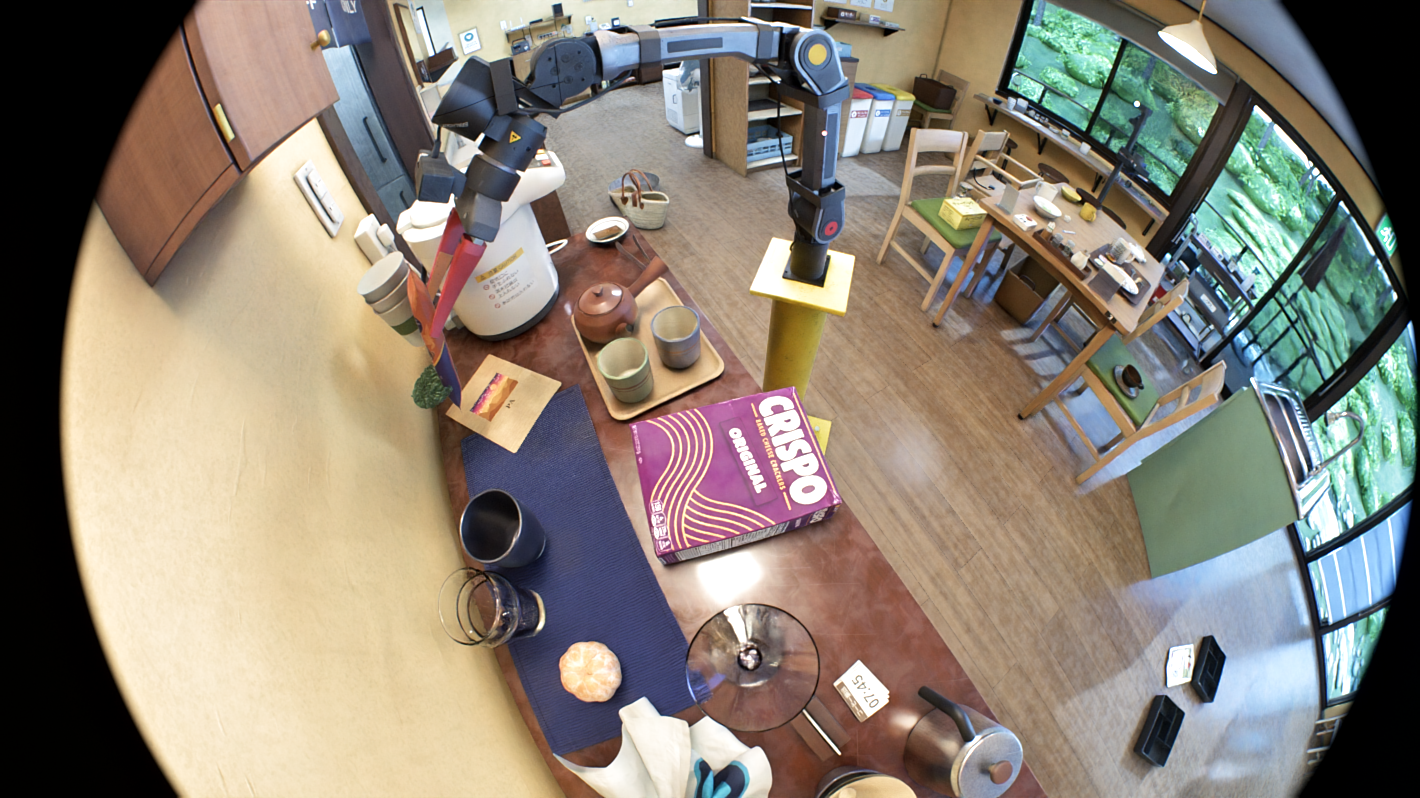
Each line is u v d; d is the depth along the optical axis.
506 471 0.480
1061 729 0.833
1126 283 0.987
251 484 0.138
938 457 1.429
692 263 1.985
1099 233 1.195
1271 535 0.990
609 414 0.530
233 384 0.136
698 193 2.382
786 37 0.302
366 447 0.323
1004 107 2.241
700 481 0.411
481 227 0.286
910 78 2.757
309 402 0.241
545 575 0.414
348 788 0.084
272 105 0.078
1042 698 0.917
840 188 0.514
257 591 0.109
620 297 0.545
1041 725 0.861
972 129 2.854
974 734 0.248
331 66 0.573
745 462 0.430
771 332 0.826
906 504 1.334
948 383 1.611
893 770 0.301
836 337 1.729
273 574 0.131
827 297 0.664
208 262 0.102
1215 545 0.748
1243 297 1.061
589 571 0.420
